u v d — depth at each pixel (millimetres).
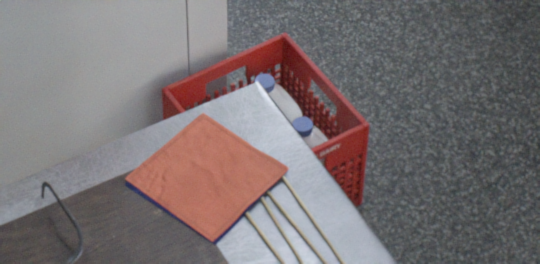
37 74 3267
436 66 3812
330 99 3425
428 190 3540
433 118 3693
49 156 3462
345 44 3877
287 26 3929
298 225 2388
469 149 3621
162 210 2418
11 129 3342
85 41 3271
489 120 3682
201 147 2504
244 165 2471
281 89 3518
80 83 3351
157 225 2397
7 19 3118
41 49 3223
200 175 2463
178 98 3460
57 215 2418
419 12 3947
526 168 3574
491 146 3625
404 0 3980
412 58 3834
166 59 3436
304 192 2433
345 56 3848
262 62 3540
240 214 2401
